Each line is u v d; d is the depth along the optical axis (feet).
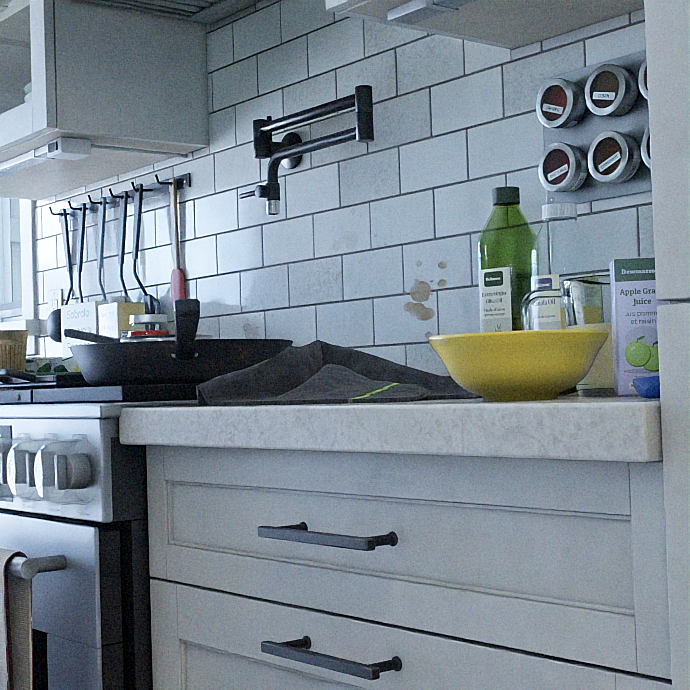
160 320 7.613
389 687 3.499
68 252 9.326
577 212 5.486
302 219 7.080
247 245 7.515
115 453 4.507
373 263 6.588
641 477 2.809
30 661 4.596
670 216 2.669
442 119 6.165
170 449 4.433
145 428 4.353
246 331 7.528
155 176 8.046
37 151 7.728
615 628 2.870
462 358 3.274
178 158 8.141
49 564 4.574
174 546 4.416
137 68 7.556
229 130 7.665
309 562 3.810
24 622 4.627
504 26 5.411
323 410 3.552
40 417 4.850
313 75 6.992
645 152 5.055
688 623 2.637
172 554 4.425
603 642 2.898
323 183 6.922
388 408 3.330
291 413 3.674
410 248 6.357
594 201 5.412
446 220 6.146
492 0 5.036
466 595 3.254
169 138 7.673
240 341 4.801
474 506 3.246
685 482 2.642
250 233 7.489
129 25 7.535
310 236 7.021
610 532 2.913
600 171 5.240
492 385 3.268
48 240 9.668
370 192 6.604
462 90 6.053
